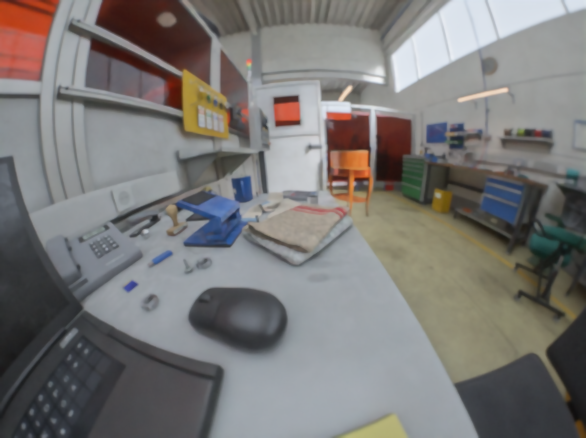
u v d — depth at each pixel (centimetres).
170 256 25.2
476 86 121.8
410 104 315.2
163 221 44.9
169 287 17.6
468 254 113.3
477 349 38.5
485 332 43.8
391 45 281.9
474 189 178.0
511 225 106.1
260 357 10.5
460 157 200.1
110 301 12.4
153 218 42.8
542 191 61.3
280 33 321.2
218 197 34.8
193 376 7.0
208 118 91.4
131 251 22.2
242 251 27.3
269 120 218.4
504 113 93.7
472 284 79.6
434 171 252.0
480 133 143.2
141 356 7.0
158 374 6.2
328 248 27.0
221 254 26.4
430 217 212.6
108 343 6.5
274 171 247.8
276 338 10.8
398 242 157.0
